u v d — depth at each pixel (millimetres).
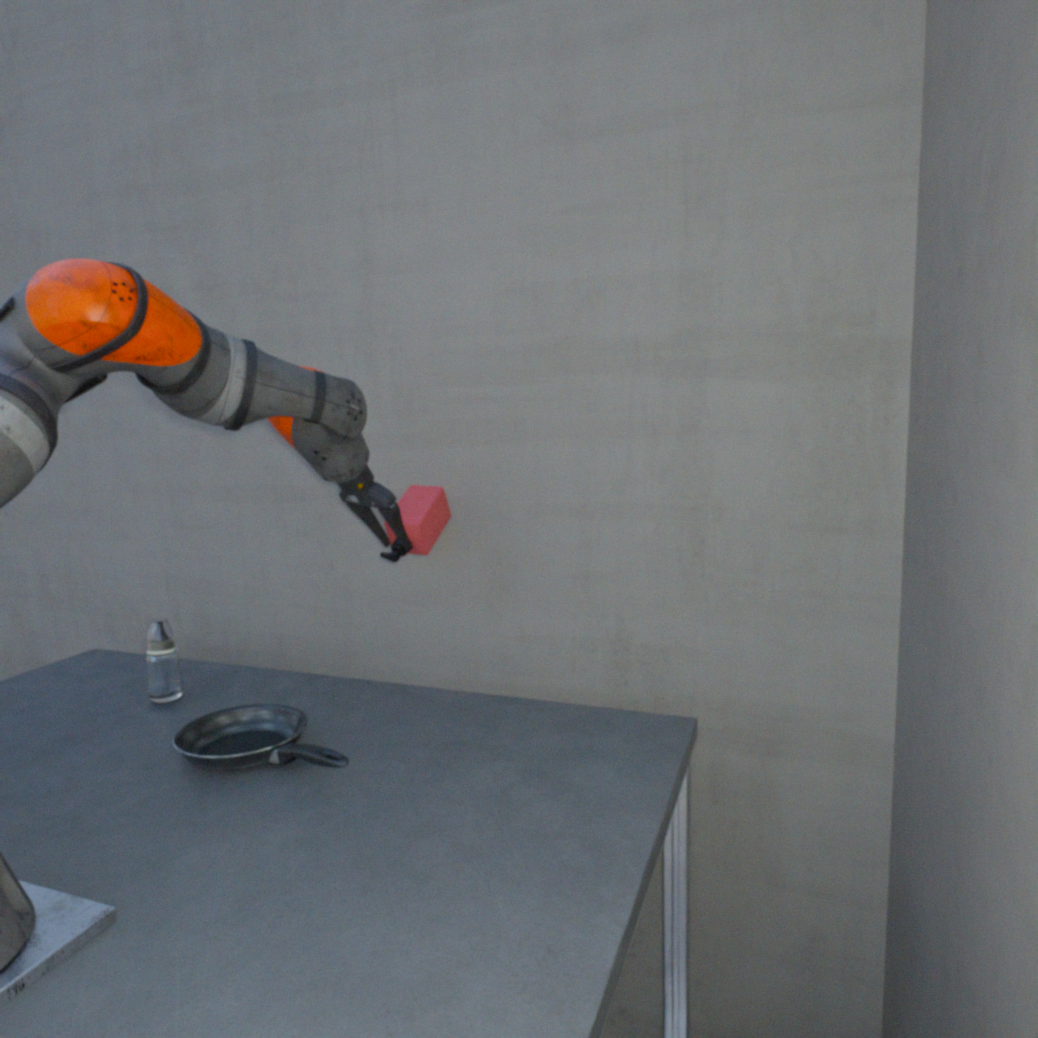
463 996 690
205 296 1694
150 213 1715
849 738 1341
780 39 1224
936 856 915
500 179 1419
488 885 852
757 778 1409
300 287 1605
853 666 1321
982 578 721
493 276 1451
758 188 1266
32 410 808
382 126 1487
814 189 1237
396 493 1594
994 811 659
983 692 707
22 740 1281
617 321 1380
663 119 1303
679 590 1410
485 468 1514
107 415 1847
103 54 1699
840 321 1251
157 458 1811
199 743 1225
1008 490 639
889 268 1216
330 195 1549
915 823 1074
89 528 1923
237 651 1808
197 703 1427
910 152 1183
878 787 1335
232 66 1587
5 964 718
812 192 1239
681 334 1344
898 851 1236
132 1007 688
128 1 1655
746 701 1396
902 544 1266
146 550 1865
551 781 1087
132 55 1671
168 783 1114
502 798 1043
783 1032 1462
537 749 1191
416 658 1634
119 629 1936
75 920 786
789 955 1436
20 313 873
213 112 1619
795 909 1419
